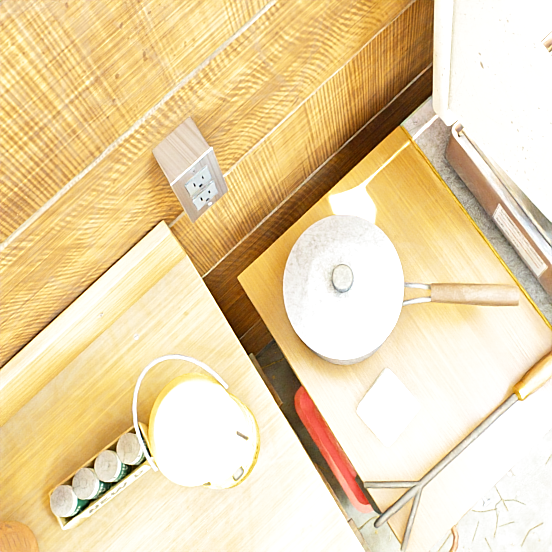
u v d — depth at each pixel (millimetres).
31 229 709
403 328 966
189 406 698
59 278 818
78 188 716
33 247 735
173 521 884
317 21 813
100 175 727
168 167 752
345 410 950
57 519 902
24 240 714
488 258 974
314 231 913
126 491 900
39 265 768
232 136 867
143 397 926
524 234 899
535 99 705
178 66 690
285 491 876
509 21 672
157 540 881
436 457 922
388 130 1262
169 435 694
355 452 936
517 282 959
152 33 628
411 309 971
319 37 843
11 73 545
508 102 756
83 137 664
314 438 1592
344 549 852
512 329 948
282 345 982
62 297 855
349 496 1554
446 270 978
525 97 720
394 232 1000
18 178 640
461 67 809
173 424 695
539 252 889
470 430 925
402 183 1015
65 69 583
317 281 888
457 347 952
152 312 952
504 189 953
